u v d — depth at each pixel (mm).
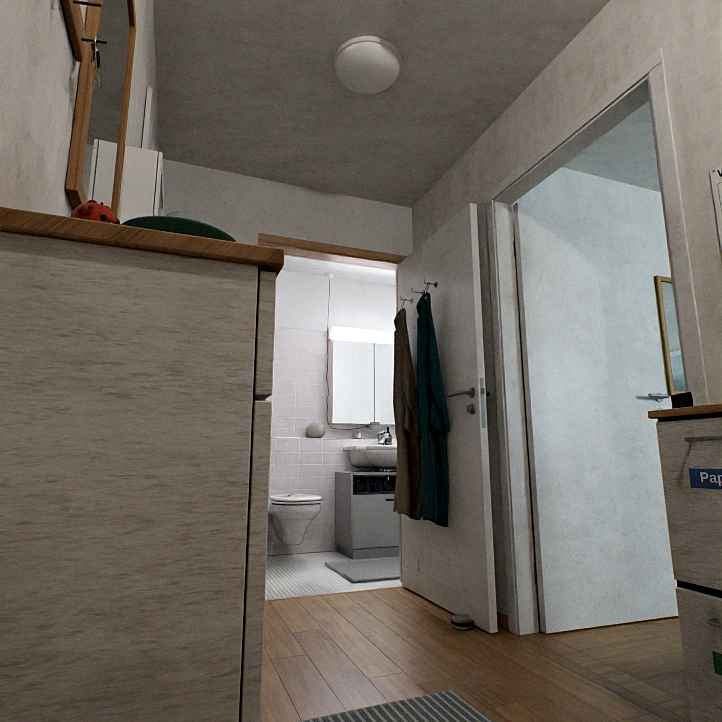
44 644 407
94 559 430
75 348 454
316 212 3192
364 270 4603
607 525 2338
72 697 407
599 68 1933
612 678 1717
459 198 2863
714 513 1137
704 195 1505
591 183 3055
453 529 2462
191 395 483
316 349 4569
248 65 2212
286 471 4078
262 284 531
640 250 2748
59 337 451
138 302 481
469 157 2791
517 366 2389
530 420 2317
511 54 2157
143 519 449
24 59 546
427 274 2912
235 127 2622
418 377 2659
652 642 2053
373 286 4905
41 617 409
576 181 3011
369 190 3237
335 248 3182
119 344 468
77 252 469
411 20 1989
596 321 2549
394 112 2512
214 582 460
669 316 3074
